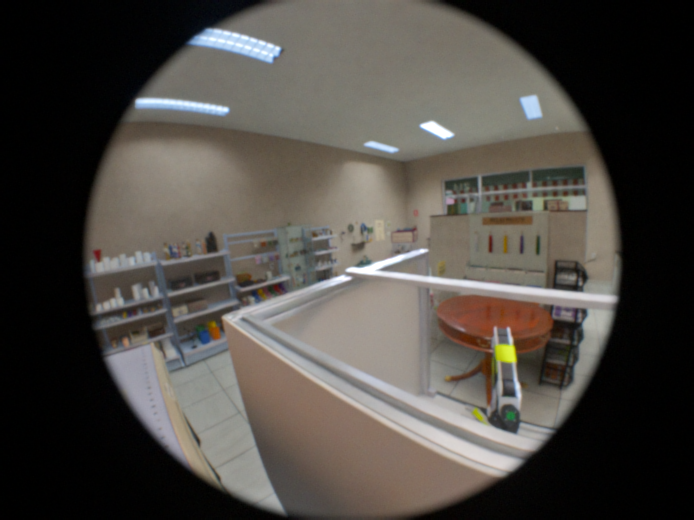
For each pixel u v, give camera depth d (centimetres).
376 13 159.3
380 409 20.6
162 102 241.9
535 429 81.6
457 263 352.5
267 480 147.6
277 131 404.7
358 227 604.5
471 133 485.7
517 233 284.0
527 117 383.5
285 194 448.6
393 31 182.9
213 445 177.0
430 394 115.1
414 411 20.5
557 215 253.3
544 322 181.7
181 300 329.6
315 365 28.4
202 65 195.0
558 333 206.4
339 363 28.4
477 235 316.3
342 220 561.8
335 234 547.9
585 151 423.4
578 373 211.4
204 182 344.3
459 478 14.6
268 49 196.5
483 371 225.2
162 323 289.4
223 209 368.5
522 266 285.9
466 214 330.8
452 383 239.9
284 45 190.7
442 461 15.5
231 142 368.5
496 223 299.8
